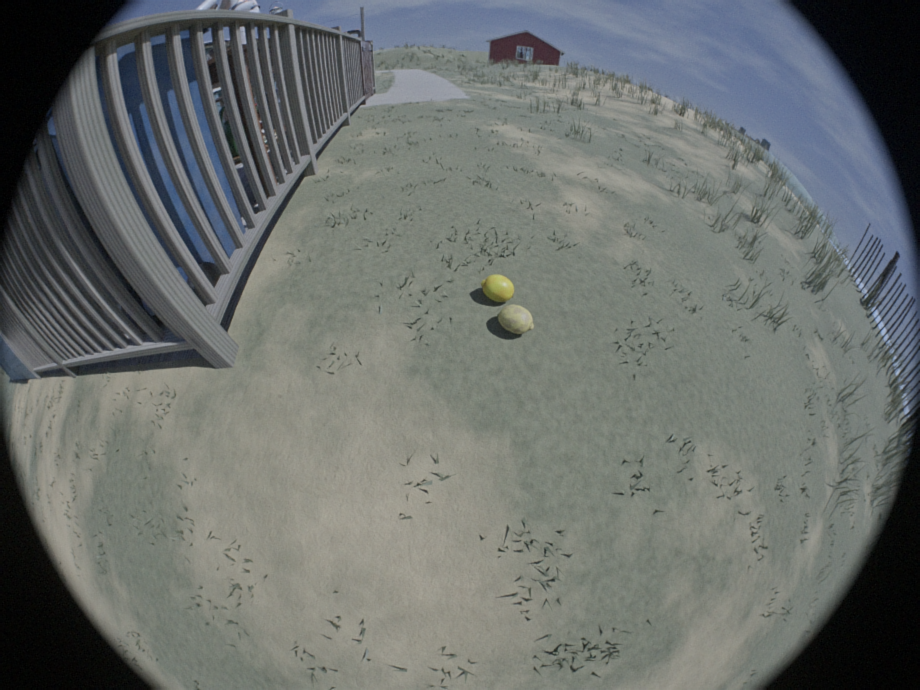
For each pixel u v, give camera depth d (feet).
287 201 3.851
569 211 3.763
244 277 2.786
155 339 1.629
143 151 0.923
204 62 0.971
